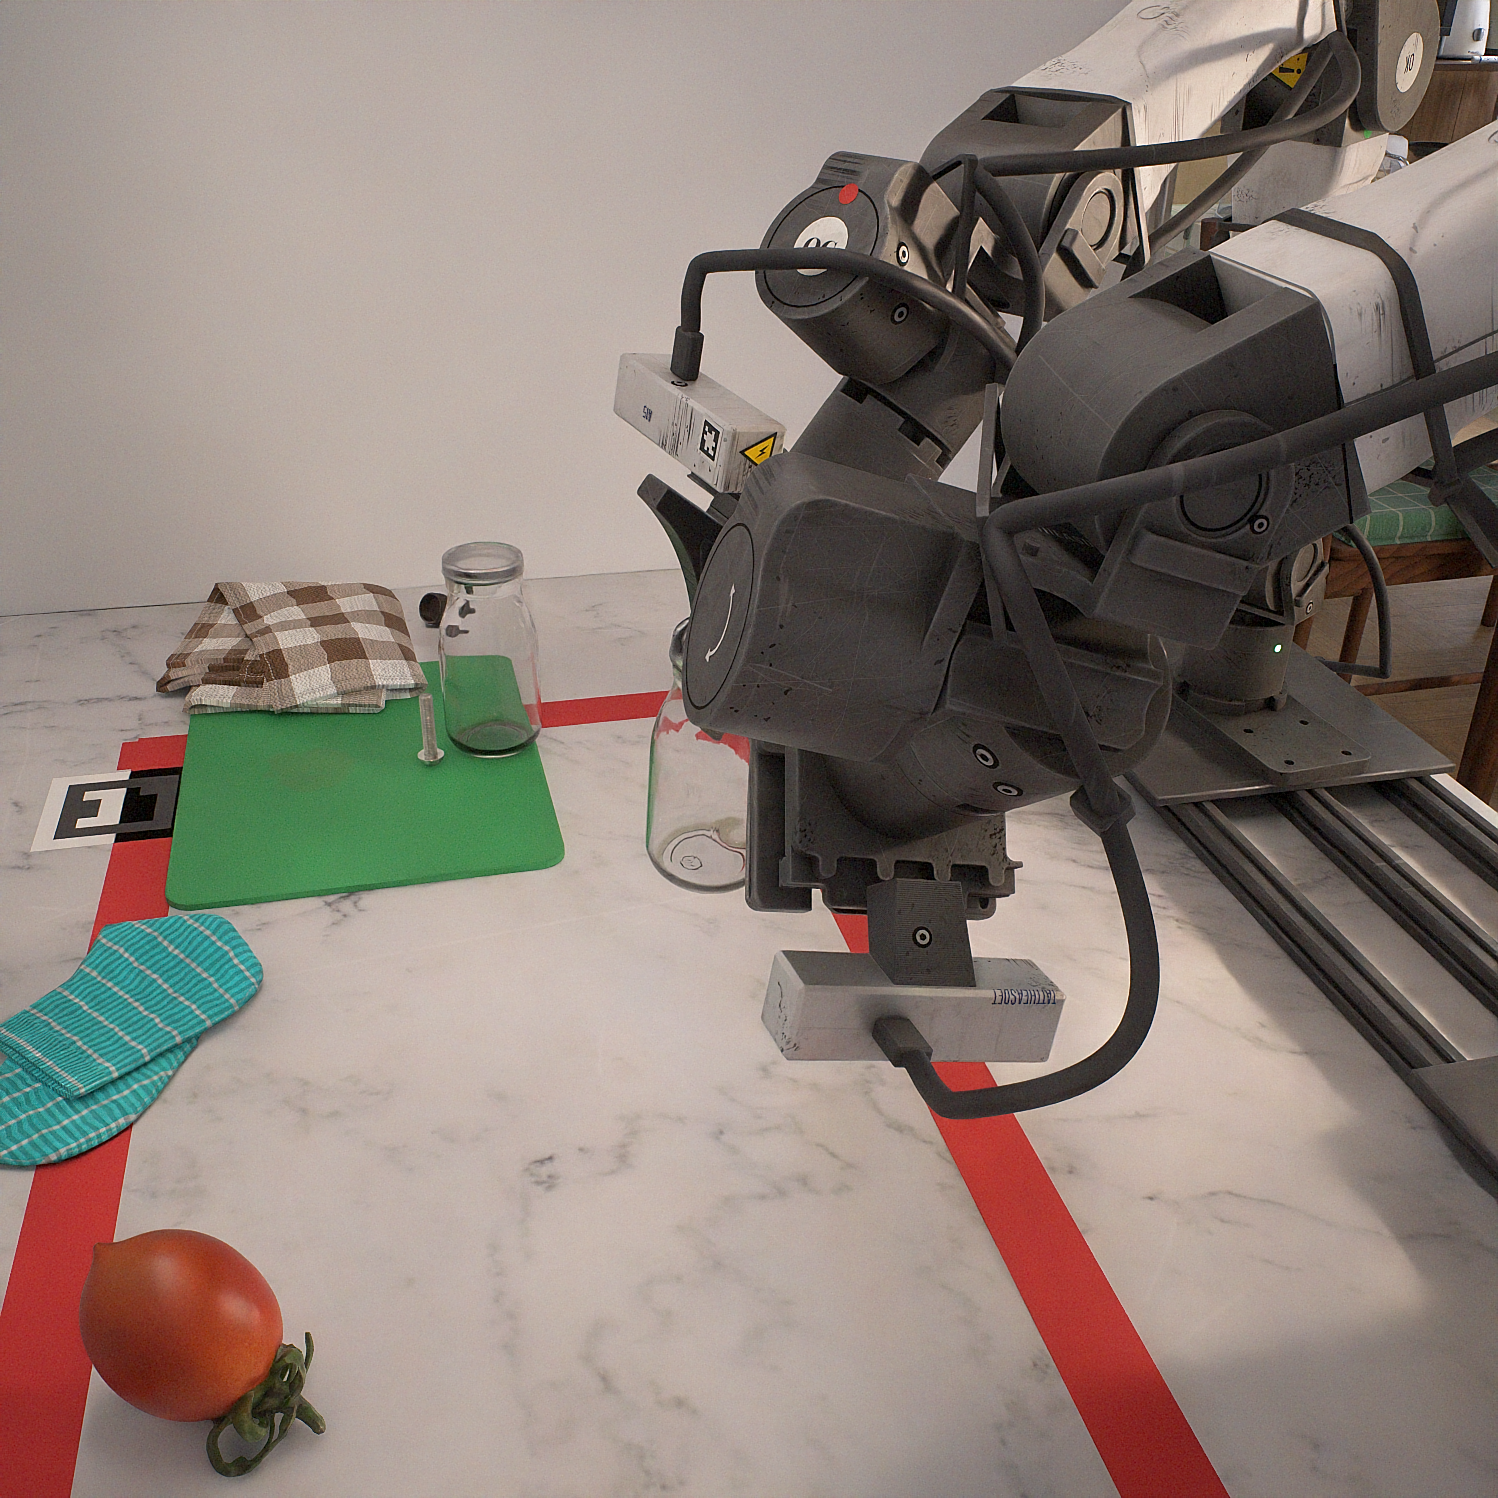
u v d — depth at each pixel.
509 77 1.002
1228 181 0.642
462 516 1.139
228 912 0.776
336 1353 0.540
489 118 1.011
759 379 1.143
